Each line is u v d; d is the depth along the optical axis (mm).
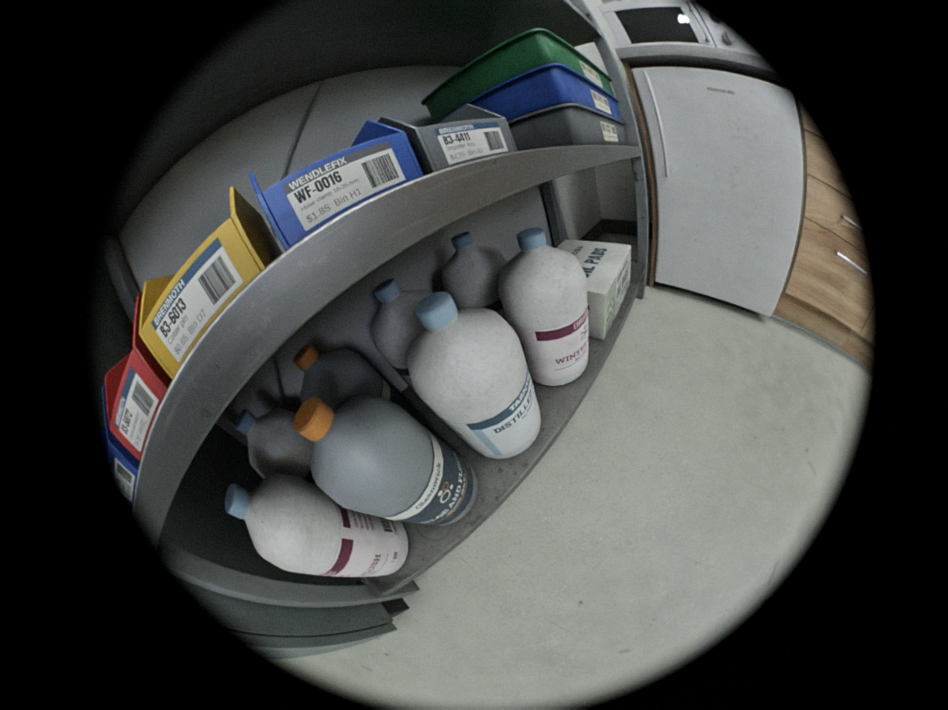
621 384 512
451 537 258
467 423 250
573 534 295
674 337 534
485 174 112
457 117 166
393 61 213
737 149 166
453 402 222
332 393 265
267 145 182
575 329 332
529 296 300
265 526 97
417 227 97
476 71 194
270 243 127
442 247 536
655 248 624
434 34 154
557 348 349
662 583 122
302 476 236
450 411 232
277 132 182
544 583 227
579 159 175
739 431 251
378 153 98
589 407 504
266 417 243
